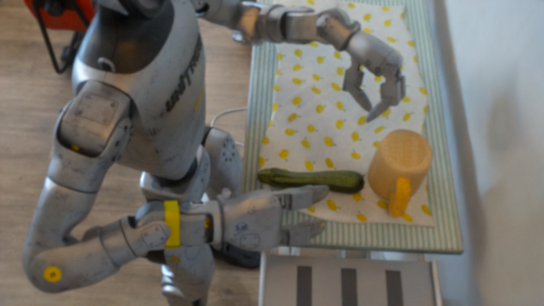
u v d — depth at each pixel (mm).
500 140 792
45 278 652
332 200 844
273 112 930
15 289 1649
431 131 916
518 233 720
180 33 715
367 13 1059
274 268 813
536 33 695
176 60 706
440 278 1043
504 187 771
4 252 1711
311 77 973
